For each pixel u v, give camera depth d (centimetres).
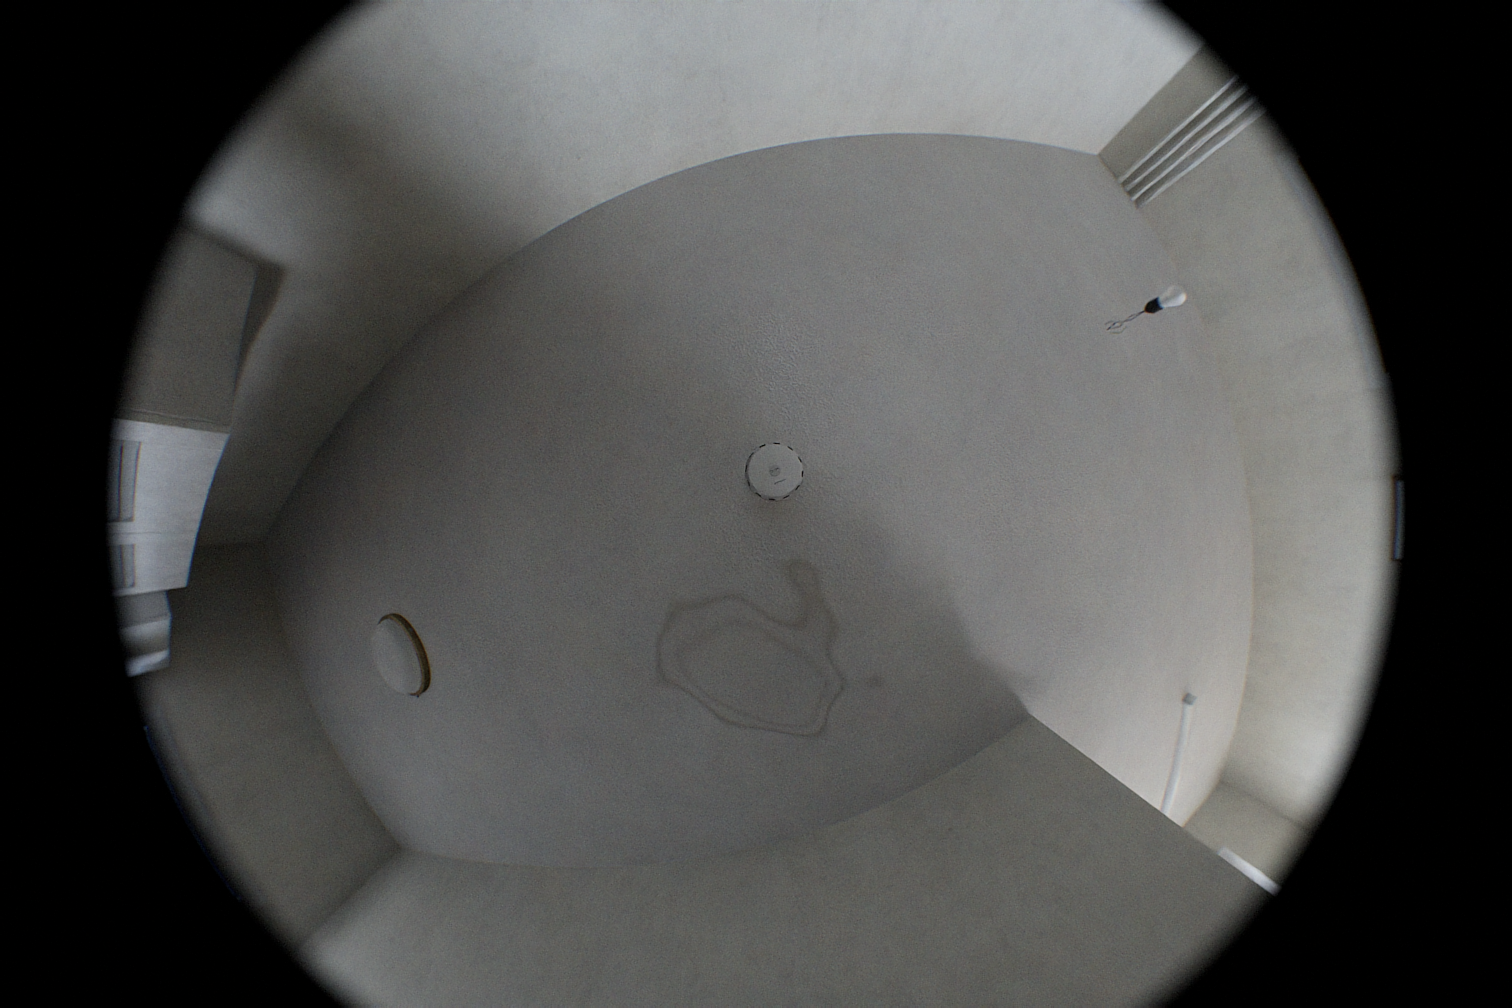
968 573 67.3
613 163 56.1
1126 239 67.3
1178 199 46.9
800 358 67.3
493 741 67.3
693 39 29.7
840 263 67.3
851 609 67.3
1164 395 67.3
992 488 67.3
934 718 67.3
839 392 67.3
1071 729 67.3
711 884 56.8
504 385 67.3
